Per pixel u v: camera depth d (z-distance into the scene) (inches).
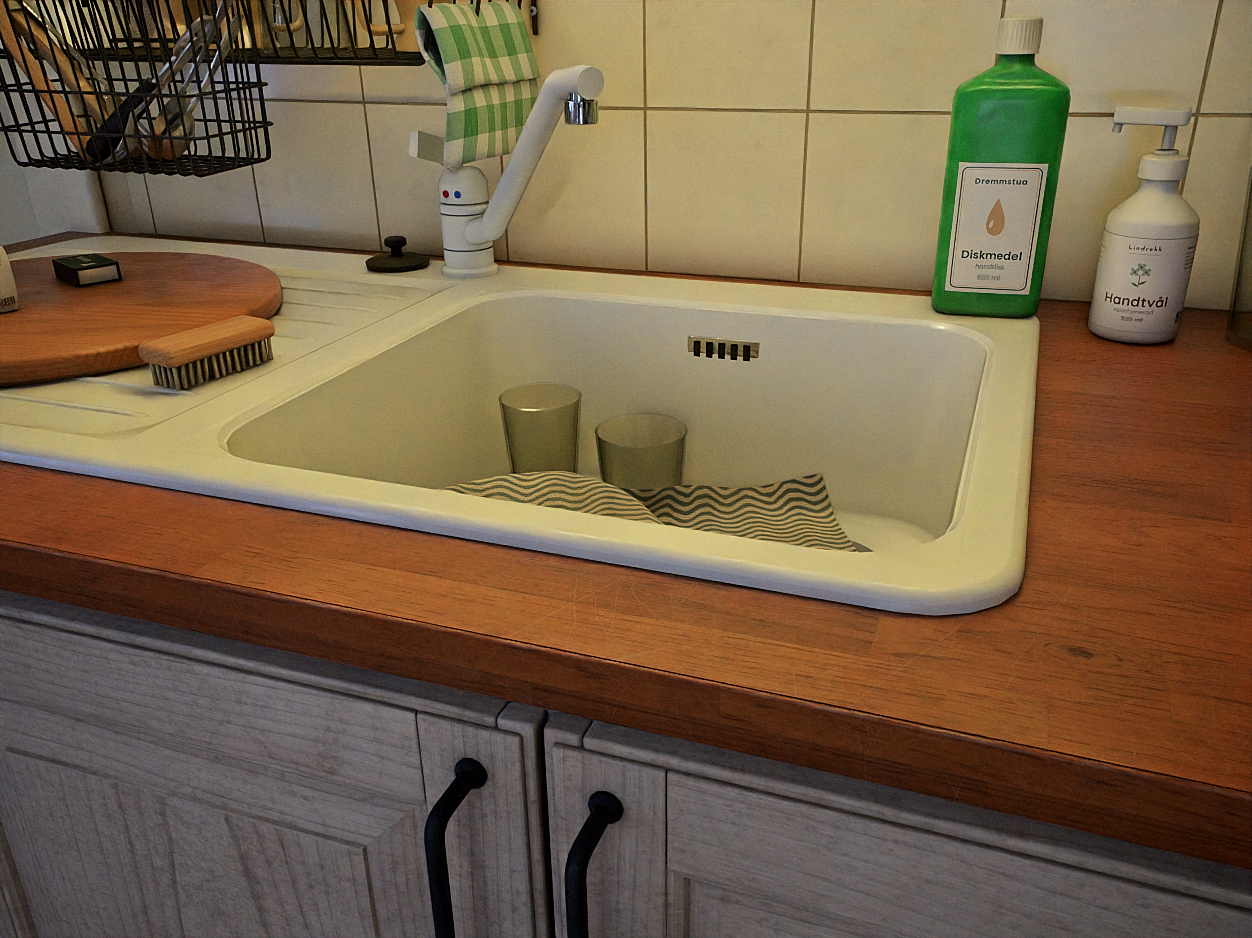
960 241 31.97
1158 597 18.03
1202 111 32.21
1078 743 14.54
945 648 16.69
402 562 19.53
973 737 14.68
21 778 25.47
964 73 34.03
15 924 28.36
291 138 43.79
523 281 37.94
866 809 17.16
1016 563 18.52
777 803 17.60
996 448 23.18
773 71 36.05
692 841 18.61
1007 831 16.52
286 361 30.35
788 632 17.17
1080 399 26.93
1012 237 31.50
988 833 16.53
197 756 23.21
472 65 33.10
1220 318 33.39
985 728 14.86
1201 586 18.35
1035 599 18.02
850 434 34.42
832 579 18.07
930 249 36.51
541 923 21.08
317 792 22.22
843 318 33.39
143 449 23.83
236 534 20.68
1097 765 14.15
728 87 36.78
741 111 36.94
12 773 25.73
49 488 22.81
